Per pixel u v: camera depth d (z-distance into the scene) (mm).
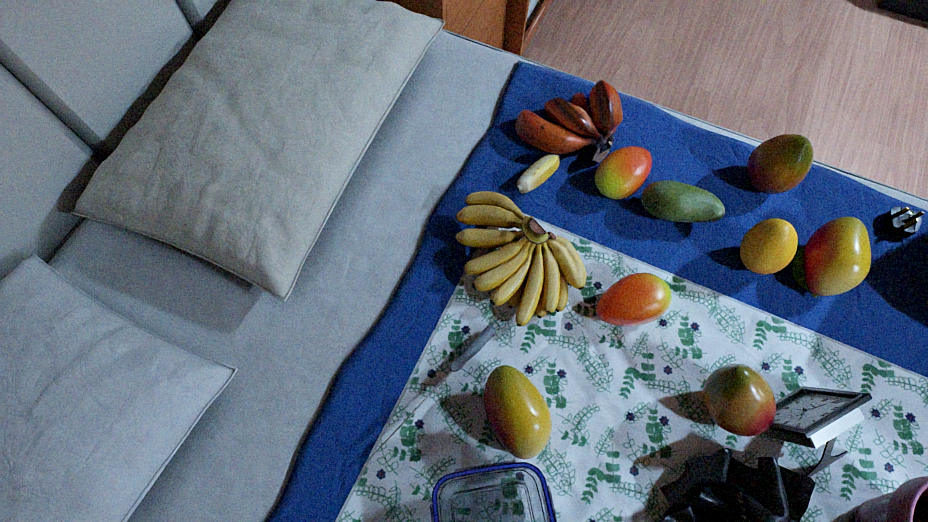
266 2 926
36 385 670
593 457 744
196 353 749
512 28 1600
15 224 825
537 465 741
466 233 826
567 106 892
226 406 784
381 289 852
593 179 919
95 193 815
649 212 864
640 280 778
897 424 756
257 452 758
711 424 759
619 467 738
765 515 642
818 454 741
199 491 740
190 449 761
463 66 1029
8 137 763
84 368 687
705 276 847
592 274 850
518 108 978
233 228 770
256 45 868
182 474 748
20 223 832
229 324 831
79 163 883
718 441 750
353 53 876
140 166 804
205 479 745
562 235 877
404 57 918
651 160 878
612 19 1889
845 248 769
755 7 1902
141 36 892
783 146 811
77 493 626
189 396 701
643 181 863
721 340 806
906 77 1773
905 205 891
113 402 669
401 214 904
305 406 783
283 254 778
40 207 852
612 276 848
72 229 919
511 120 968
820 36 1846
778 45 1833
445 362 798
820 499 719
